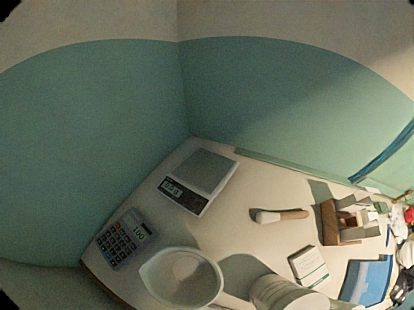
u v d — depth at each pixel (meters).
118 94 0.149
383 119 0.116
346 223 0.166
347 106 0.157
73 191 0.118
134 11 0.062
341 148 0.231
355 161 0.228
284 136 0.294
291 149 0.315
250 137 0.347
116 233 0.159
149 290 0.070
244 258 0.156
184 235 0.190
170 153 0.372
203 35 0.162
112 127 0.166
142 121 0.225
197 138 0.431
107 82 0.121
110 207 0.198
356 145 0.199
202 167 0.284
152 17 0.095
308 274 0.102
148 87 0.198
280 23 0.098
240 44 0.161
